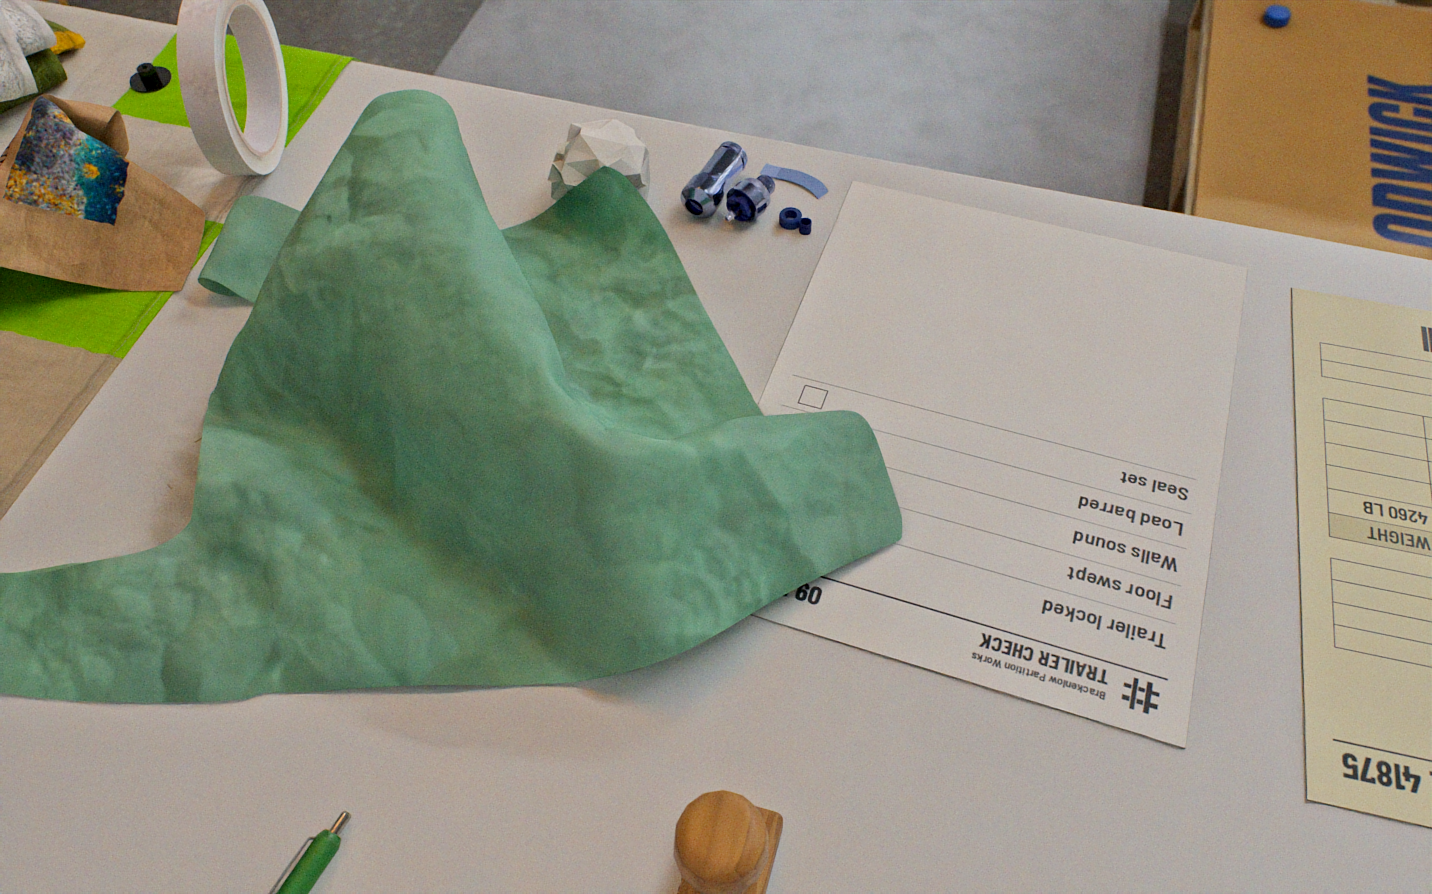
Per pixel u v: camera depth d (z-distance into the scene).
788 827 0.460
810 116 2.026
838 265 0.635
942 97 2.054
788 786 0.470
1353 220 1.691
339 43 2.157
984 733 0.482
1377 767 0.472
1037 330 0.608
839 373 0.592
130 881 0.450
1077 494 0.549
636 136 0.699
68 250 0.614
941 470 0.557
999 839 0.458
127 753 0.479
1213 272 0.631
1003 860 0.453
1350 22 1.965
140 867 0.453
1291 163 1.762
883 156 1.966
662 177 0.678
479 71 2.099
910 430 0.571
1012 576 0.523
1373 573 0.524
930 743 0.480
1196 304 0.618
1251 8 1.988
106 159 0.617
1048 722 0.485
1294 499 0.548
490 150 0.692
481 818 0.463
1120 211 0.660
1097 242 0.644
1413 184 1.735
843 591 0.519
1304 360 0.595
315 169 0.683
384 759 0.477
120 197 0.623
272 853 0.456
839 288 0.626
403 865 0.453
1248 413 0.577
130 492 0.553
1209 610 0.515
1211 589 0.521
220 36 0.607
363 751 0.479
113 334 0.609
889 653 0.502
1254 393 0.585
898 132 2.001
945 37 2.152
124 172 0.624
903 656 0.501
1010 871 0.451
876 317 0.613
